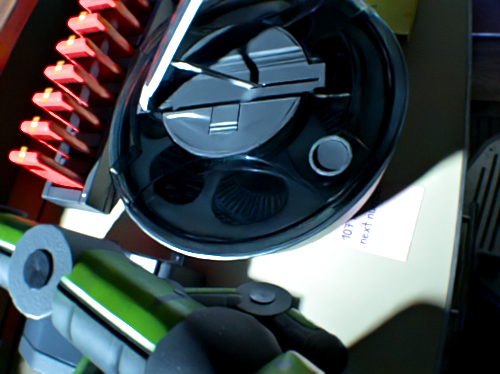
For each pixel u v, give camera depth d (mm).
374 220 389
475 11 1284
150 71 317
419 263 360
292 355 58
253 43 338
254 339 58
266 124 306
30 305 70
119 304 63
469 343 1077
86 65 507
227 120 320
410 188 385
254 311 95
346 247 391
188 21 248
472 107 1297
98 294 65
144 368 58
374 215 390
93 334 63
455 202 365
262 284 106
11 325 517
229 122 319
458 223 358
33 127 442
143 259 371
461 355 1074
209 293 100
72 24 490
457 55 411
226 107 325
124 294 64
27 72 607
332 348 87
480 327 1080
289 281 400
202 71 318
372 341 353
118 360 61
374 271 373
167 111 359
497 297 880
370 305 364
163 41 285
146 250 474
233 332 58
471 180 991
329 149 285
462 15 424
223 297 99
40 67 627
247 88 335
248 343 57
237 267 426
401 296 357
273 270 410
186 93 358
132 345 60
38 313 69
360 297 370
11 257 74
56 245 71
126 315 62
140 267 74
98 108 521
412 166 392
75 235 74
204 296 98
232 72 345
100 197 495
